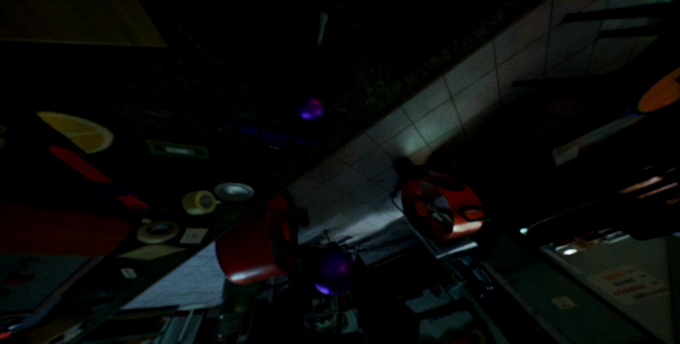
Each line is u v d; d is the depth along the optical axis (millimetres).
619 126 991
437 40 222
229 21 170
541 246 1265
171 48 175
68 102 187
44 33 146
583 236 1261
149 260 446
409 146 1327
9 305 316
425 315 2963
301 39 193
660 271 1542
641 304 1504
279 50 195
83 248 258
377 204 1869
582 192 1158
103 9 144
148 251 408
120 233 298
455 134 1345
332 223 1953
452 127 1283
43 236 241
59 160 227
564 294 1771
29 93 176
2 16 136
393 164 1441
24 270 236
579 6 869
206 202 318
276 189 360
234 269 776
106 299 550
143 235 311
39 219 249
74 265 275
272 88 222
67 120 181
